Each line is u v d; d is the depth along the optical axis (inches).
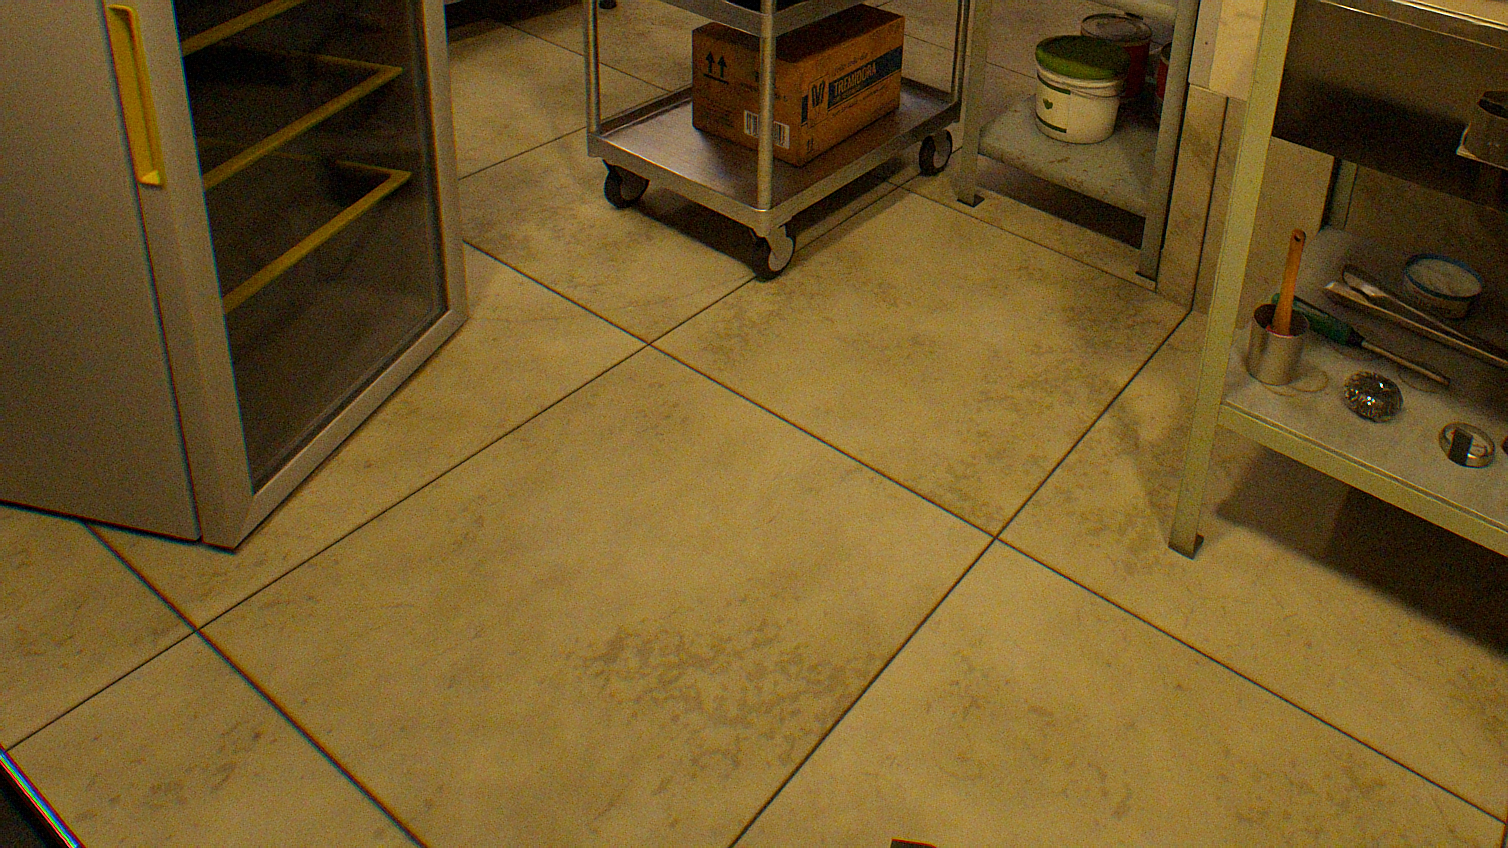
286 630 53.04
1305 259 71.38
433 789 47.13
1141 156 91.30
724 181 81.67
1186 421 71.98
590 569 57.67
